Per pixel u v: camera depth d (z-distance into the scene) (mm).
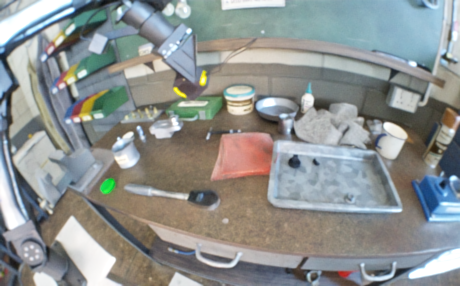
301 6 402
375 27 374
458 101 407
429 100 486
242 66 632
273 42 444
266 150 447
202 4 441
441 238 234
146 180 418
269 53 576
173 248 992
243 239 303
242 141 481
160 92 772
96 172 436
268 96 706
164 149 510
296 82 636
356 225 302
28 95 896
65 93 777
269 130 552
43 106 838
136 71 698
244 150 470
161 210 351
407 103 509
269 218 331
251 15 457
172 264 919
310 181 388
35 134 1170
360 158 432
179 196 362
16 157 817
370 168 408
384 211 303
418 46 346
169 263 926
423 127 578
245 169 422
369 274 910
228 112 659
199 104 641
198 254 412
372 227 294
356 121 519
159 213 346
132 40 549
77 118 713
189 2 435
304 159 442
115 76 711
